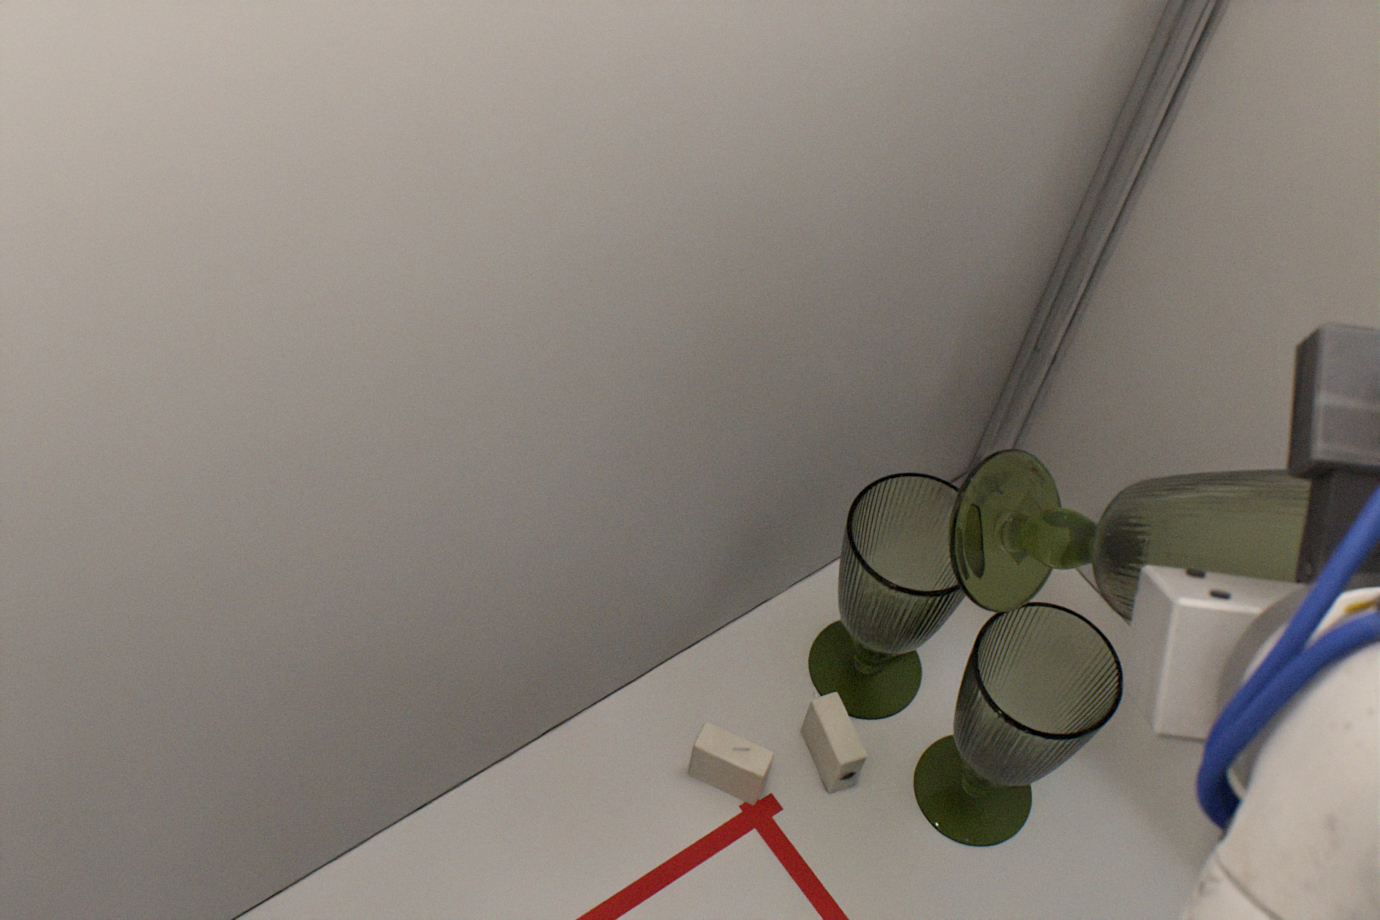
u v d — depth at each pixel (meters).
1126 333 0.854
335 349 0.514
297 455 0.545
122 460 0.489
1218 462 0.839
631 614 0.846
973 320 0.834
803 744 0.911
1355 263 0.700
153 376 0.469
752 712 0.920
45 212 0.398
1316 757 0.337
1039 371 0.904
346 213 0.468
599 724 0.906
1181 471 0.869
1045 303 0.870
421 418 0.576
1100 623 0.979
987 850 0.883
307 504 0.572
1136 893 0.876
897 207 0.684
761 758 0.854
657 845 0.866
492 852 0.855
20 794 0.599
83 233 0.411
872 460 0.898
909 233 0.710
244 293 0.466
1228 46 0.703
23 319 0.420
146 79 0.387
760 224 0.622
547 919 0.836
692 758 0.869
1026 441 0.983
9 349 0.425
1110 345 0.870
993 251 0.783
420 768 0.824
